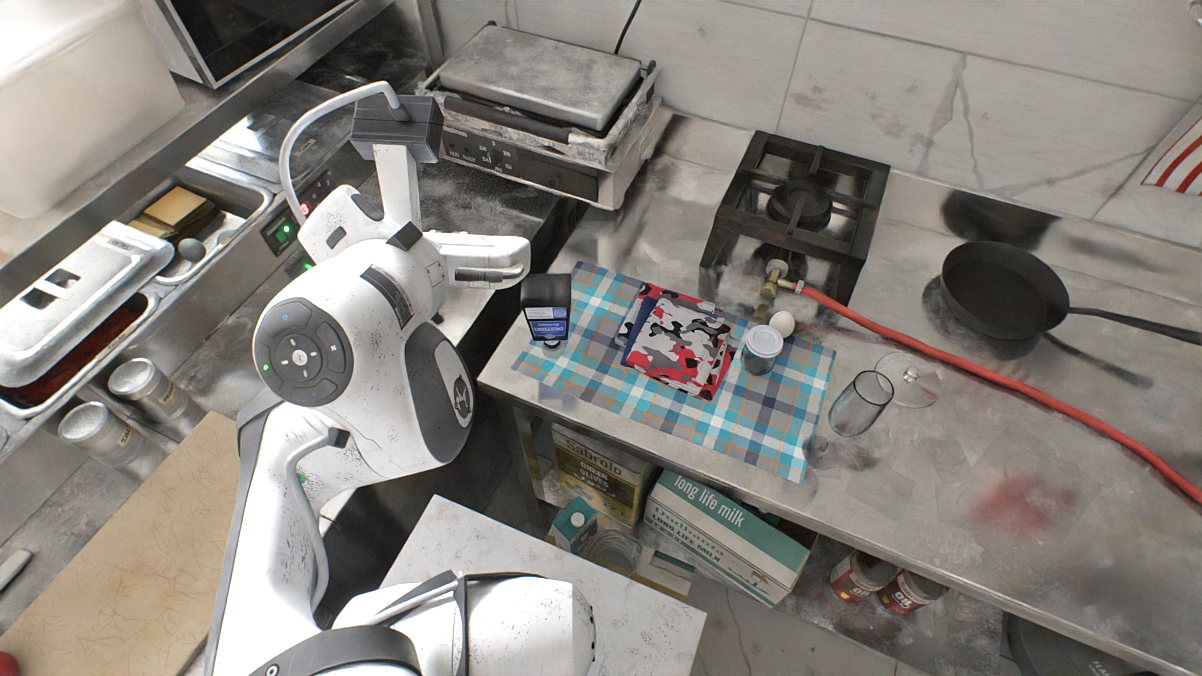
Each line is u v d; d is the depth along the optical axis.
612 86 1.159
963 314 1.112
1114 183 1.078
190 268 1.149
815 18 1.079
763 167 1.330
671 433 1.006
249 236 1.134
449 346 0.482
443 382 0.452
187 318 1.071
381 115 0.511
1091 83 0.979
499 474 1.645
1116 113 0.996
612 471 1.371
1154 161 1.026
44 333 0.987
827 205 1.152
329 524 0.926
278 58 1.051
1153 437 1.002
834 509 0.933
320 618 1.170
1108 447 0.991
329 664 0.324
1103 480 0.959
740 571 1.440
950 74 1.056
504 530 0.994
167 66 0.997
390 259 0.478
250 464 0.456
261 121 1.322
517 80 1.170
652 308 1.125
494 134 1.227
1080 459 0.980
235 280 1.138
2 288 0.786
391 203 0.532
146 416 1.007
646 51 1.265
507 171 1.292
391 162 0.515
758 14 1.115
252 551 0.410
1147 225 1.108
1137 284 1.175
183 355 1.089
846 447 0.992
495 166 1.273
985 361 1.087
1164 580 0.873
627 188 1.350
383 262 0.467
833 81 1.150
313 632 0.363
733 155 1.339
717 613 1.625
